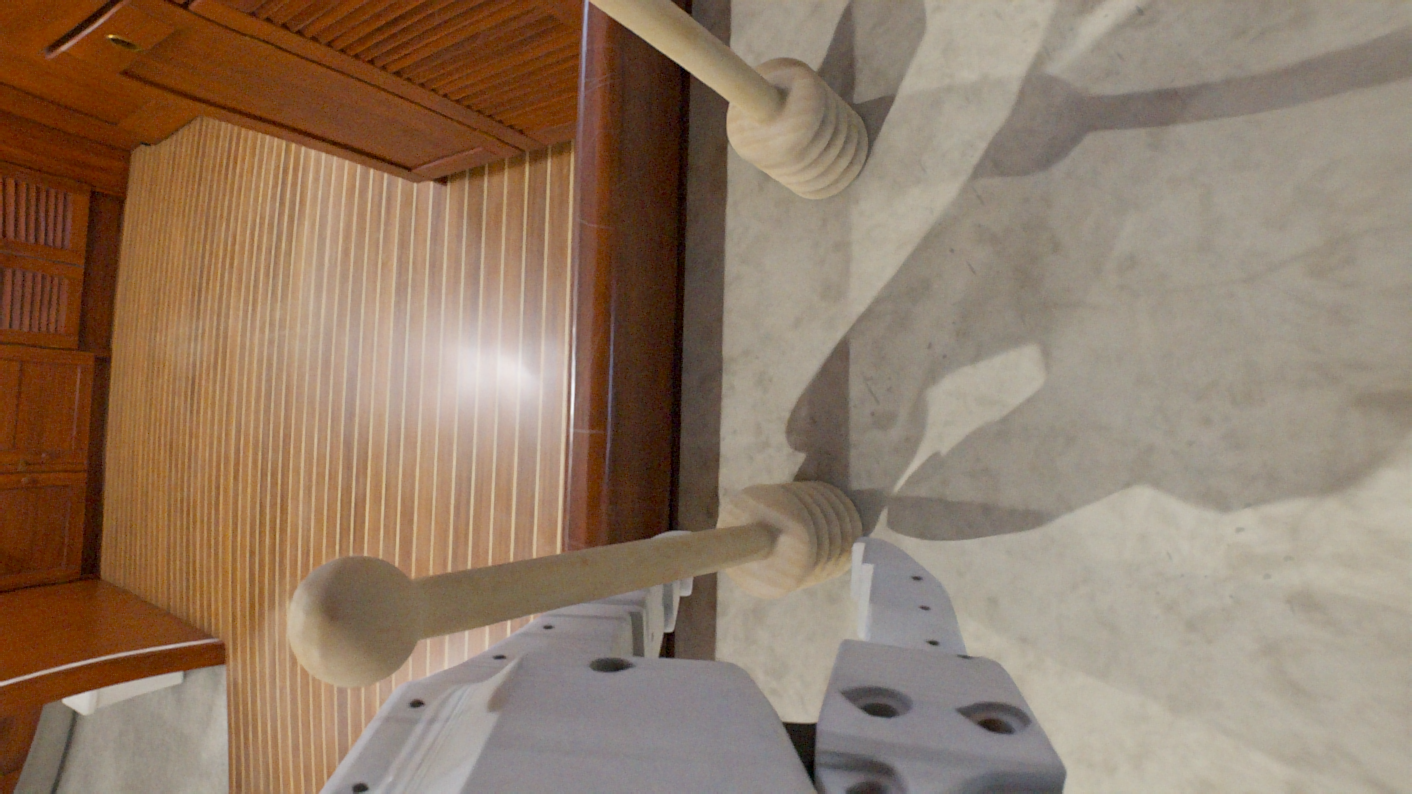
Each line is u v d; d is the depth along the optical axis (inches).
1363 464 4.11
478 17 37.72
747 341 6.59
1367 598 4.09
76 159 115.20
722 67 4.70
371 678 2.61
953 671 2.79
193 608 93.19
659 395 6.67
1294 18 4.44
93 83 94.22
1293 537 4.25
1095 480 4.96
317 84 45.30
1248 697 4.32
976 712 2.51
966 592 5.40
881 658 2.90
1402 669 4.04
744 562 4.91
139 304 112.18
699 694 2.55
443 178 65.74
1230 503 4.45
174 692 96.68
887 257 5.90
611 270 6.20
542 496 56.99
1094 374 5.00
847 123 5.64
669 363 6.80
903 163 5.87
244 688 83.74
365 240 73.08
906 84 5.89
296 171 82.67
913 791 2.09
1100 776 4.76
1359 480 4.12
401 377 68.20
